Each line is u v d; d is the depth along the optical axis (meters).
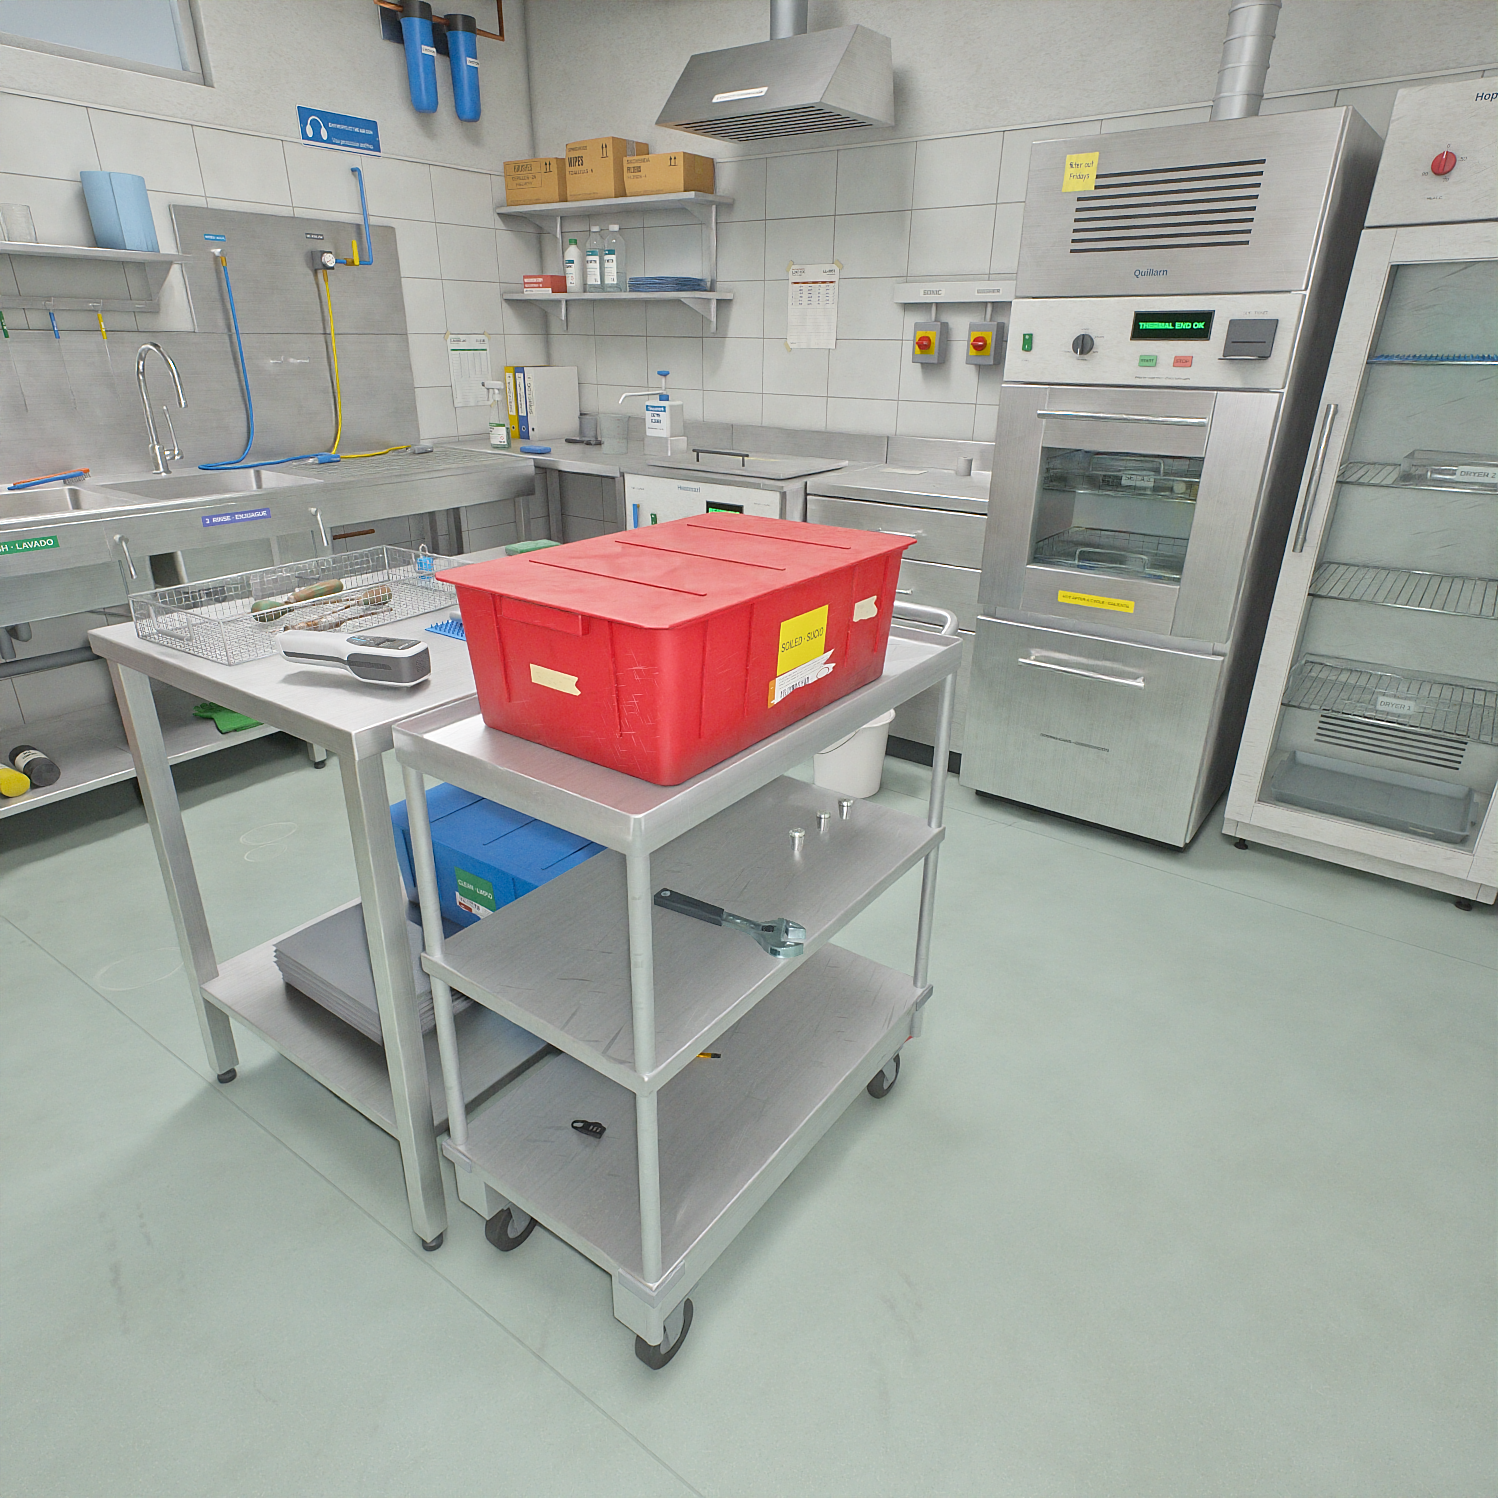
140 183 2.939
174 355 3.253
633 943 1.082
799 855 1.629
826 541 1.408
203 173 3.218
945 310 3.363
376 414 3.871
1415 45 2.489
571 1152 1.482
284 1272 1.571
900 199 3.340
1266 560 2.655
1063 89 2.960
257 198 3.363
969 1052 2.045
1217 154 2.205
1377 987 2.265
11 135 2.820
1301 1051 2.063
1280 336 2.229
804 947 1.393
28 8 2.870
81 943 2.390
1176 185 2.267
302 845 2.836
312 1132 1.837
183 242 3.201
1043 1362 1.443
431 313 3.980
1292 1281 1.572
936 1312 1.512
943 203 3.261
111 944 2.386
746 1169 1.455
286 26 3.319
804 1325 1.490
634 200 3.684
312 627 1.546
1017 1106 1.906
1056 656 2.759
